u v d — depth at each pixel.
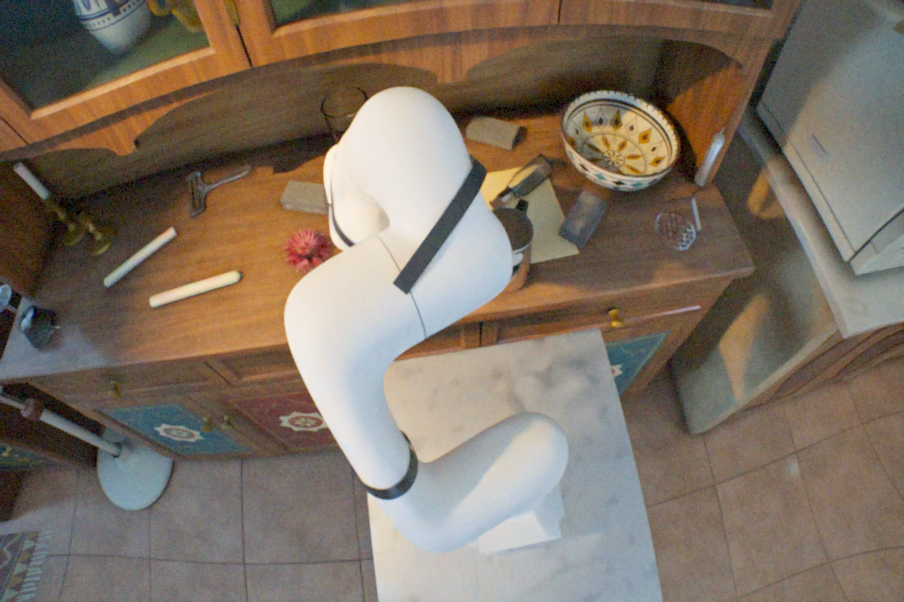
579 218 0.816
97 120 0.536
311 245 0.817
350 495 1.464
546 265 0.803
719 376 1.268
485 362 0.742
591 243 0.820
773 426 1.463
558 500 0.566
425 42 0.556
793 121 0.832
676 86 0.871
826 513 1.278
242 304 0.796
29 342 0.780
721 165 1.121
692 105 0.828
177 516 1.424
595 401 0.701
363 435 0.321
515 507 0.397
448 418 0.702
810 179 0.817
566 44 0.876
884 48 0.592
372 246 0.318
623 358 1.135
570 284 0.783
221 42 0.479
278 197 0.910
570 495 0.637
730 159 1.073
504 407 0.706
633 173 0.882
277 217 0.885
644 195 0.869
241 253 0.849
